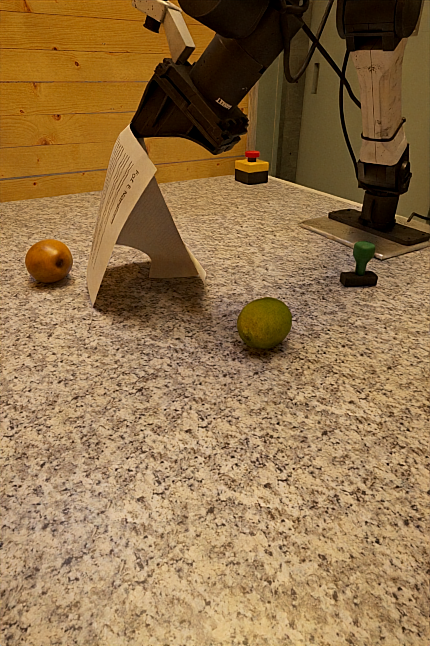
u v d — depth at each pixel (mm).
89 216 919
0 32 869
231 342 504
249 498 321
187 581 269
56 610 253
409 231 804
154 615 252
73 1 911
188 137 458
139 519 305
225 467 346
